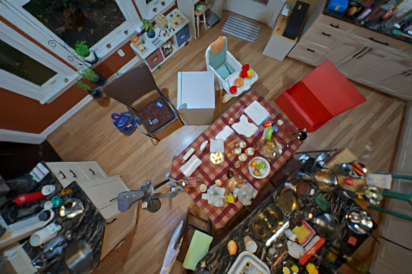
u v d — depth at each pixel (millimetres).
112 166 2410
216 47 1715
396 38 1739
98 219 1431
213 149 1673
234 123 1738
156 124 2034
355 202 1439
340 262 1358
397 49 1860
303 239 1371
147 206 1283
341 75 2019
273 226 1407
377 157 2403
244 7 2682
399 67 2041
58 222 1279
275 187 1927
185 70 2672
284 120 1735
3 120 1910
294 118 2397
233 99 2578
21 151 2460
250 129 1725
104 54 2156
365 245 2200
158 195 1358
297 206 1437
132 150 2449
